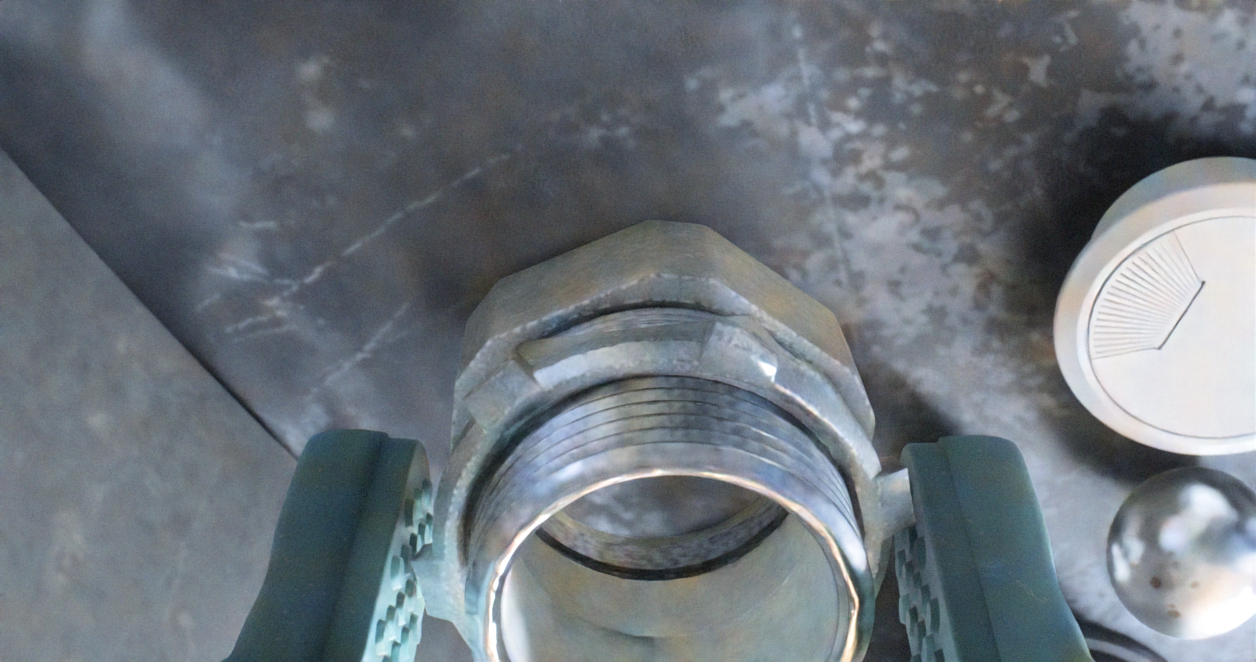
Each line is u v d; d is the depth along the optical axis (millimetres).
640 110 343
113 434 351
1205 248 313
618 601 143
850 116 338
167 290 383
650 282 135
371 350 383
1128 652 395
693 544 154
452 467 123
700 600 144
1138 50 324
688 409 120
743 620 135
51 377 344
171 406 373
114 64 354
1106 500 378
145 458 356
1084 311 322
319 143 356
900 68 331
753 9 329
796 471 118
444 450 395
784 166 345
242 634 110
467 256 366
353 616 113
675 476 389
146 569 337
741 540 151
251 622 111
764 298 141
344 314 378
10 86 361
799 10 328
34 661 296
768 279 148
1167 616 339
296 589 115
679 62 336
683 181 349
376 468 132
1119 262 316
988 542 127
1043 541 129
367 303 376
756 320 132
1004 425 371
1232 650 399
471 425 123
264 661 106
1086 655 114
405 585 128
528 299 140
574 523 154
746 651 131
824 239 352
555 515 152
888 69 332
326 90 350
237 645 109
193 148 362
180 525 354
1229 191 308
